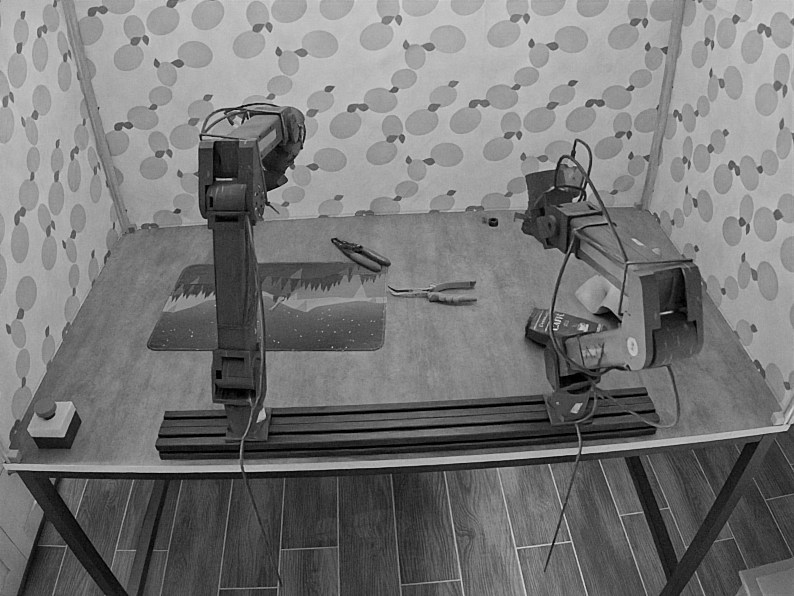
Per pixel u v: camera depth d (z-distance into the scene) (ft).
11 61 3.471
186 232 5.291
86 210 4.622
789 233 3.297
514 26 4.437
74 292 4.391
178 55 4.468
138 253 5.053
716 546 5.581
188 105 4.720
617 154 5.103
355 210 5.366
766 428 3.332
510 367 3.842
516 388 3.696
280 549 5.852
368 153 5.046
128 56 4.441
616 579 5.420
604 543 5.743
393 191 5.267
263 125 3.203
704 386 3.625
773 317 3.516
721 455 6.482
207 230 5.302
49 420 3.328
